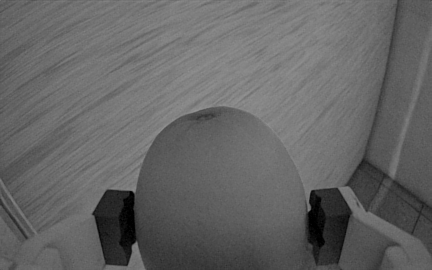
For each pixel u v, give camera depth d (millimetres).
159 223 75
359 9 703
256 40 444
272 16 448
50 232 72
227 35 396
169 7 314
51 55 243
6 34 202
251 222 70
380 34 945
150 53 323
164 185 76
